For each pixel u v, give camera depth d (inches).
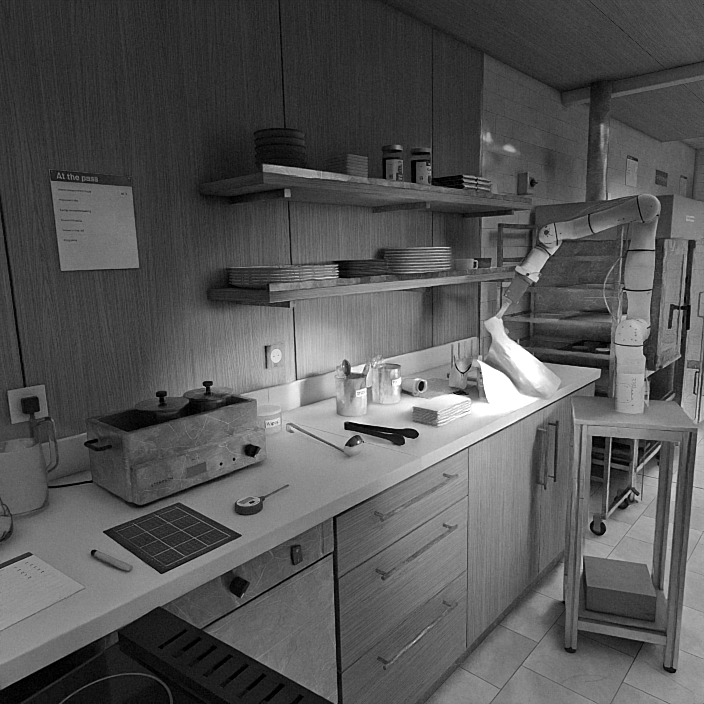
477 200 90.43
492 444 73.71
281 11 72.51
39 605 35.51
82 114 55.55
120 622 35.58
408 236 97.57
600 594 79.51
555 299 130.63
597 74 125.52
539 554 89.87
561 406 90.77
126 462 48.56
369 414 76.37
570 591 78.62
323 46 78.52
